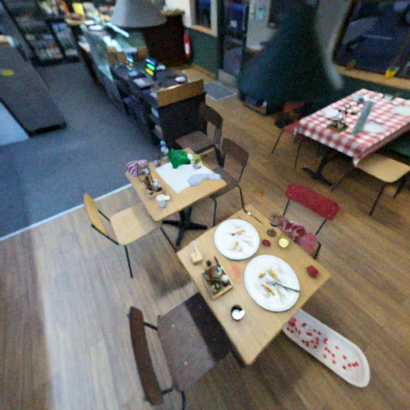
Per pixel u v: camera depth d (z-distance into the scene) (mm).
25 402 1629
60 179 3128
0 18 5857
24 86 3497
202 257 1442
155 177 2003
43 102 3708
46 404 1612
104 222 2589
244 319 1198
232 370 1658
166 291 2028
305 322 1833
